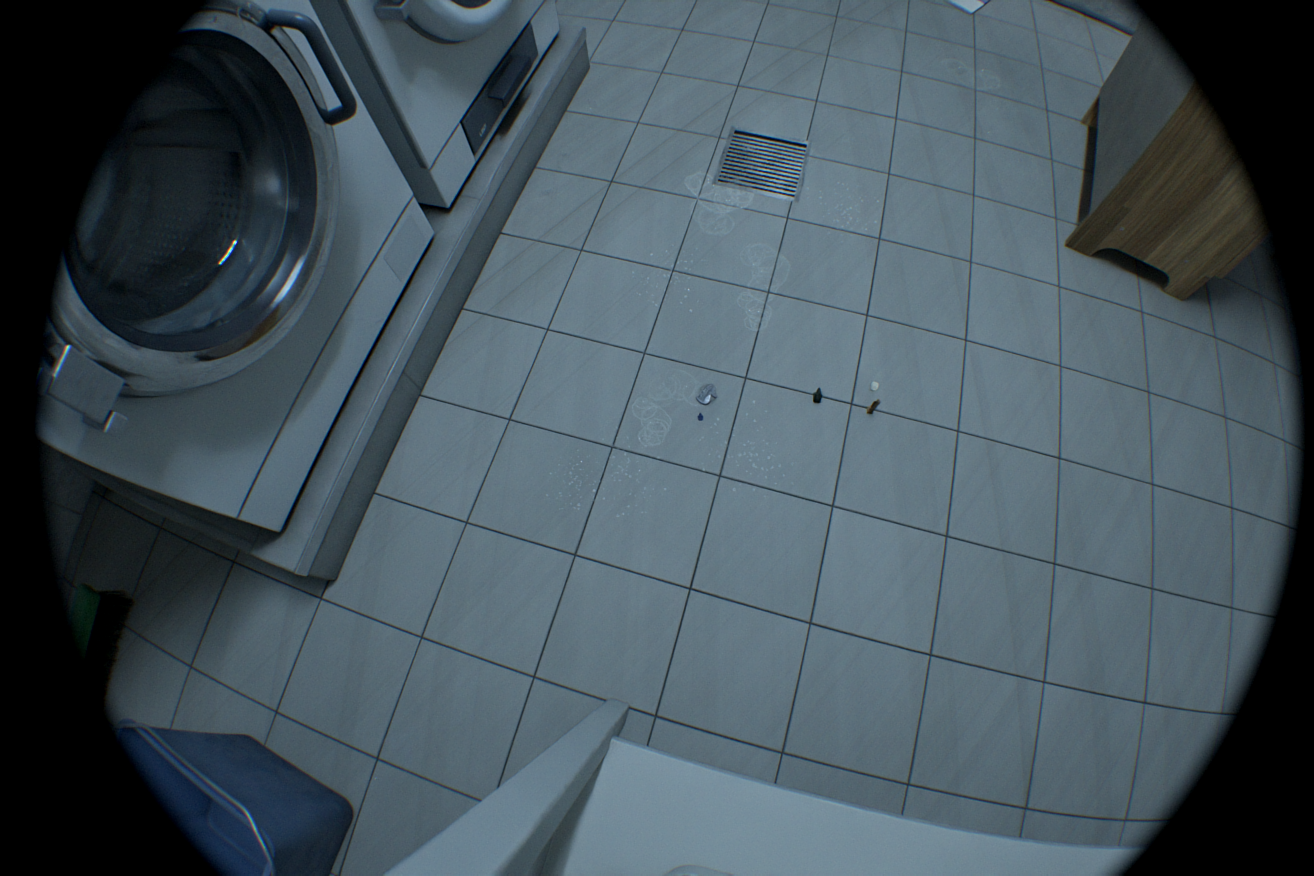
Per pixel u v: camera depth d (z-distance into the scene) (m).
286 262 0.666
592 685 0.853
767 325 1.085
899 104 1.317
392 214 0.879
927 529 0.933
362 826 0.775
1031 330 1.074
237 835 0.755
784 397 1.028
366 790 0.796
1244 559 0.891
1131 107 0.989
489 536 0.942
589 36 1.432
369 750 0.817
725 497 0.960
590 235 1.172
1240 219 0.863
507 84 1.049
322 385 0.830
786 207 1.193
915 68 1.372
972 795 0.780
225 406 0.656
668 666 0.864
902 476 0.969
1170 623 0.859
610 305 1.107
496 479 0.979
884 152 1.253
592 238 1.169
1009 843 0.572
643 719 0.835
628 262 1.145
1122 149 0.986
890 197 1.202
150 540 0.941
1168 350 1.056
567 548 0.932
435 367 1.063
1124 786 0.766
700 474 0.976
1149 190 0.941
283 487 0.796
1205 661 0.829
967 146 1.264
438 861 0.200
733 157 1.249
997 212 1.187
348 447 0.877
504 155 1.105
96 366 0.438
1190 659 0.833
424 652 0.873
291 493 0.816
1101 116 1.158
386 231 0.877
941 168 1.235
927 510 0.945
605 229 1.178
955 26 1.452
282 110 0.589
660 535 0.938
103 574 0.915
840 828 0.589
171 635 0.877
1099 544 0.915
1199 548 0.904
